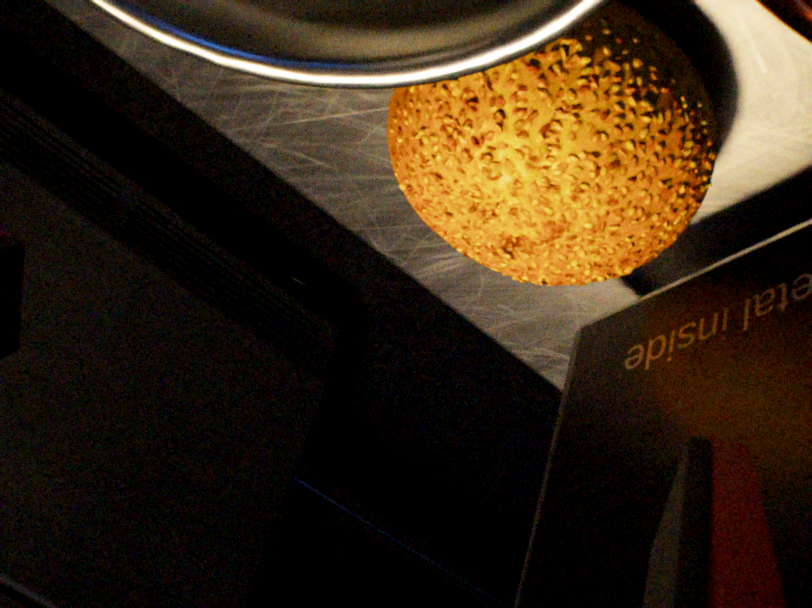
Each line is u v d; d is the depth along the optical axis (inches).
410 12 4.98
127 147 67.08
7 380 49.86
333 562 75.50
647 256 8.80
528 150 7.82
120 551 50.52
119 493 51.63
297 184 10.97
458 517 95.26
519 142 7.82
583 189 7.95
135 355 55.02
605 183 7.89
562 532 8.61
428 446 86.48
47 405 50.79
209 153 65.40
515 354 12.27
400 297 71.67
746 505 2.83
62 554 48.52
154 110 63.60
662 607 2.59
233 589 53.74
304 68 4.48
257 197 67.51
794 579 6.39
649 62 7.68
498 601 82.49
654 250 8.82
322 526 79.88
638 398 8.87
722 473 3.01
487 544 98.15
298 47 4.51
